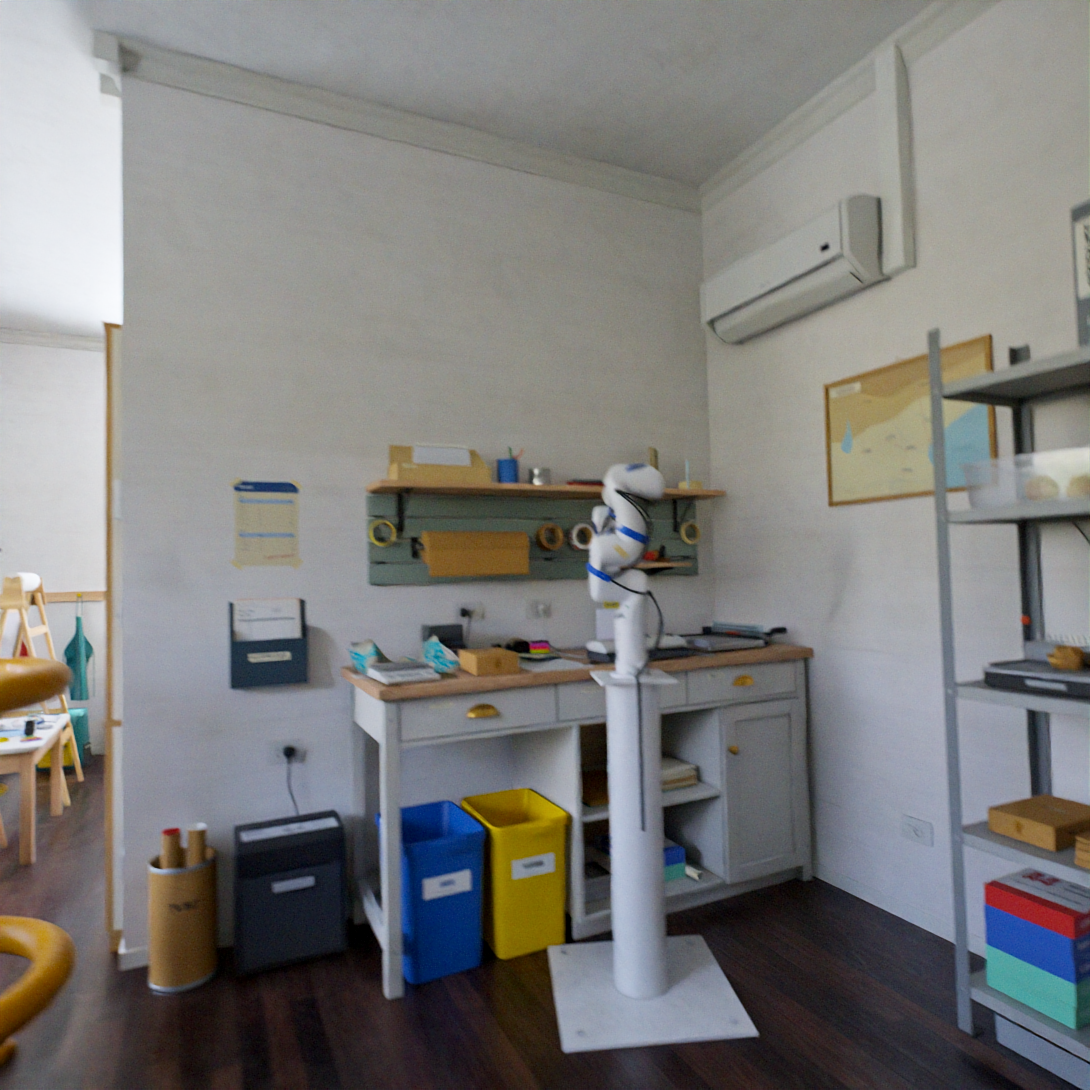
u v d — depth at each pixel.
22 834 3.177
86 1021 2.032
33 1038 1.962
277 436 2.580
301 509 2.604
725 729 2.649
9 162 3.042
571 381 3.118
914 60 2.441
